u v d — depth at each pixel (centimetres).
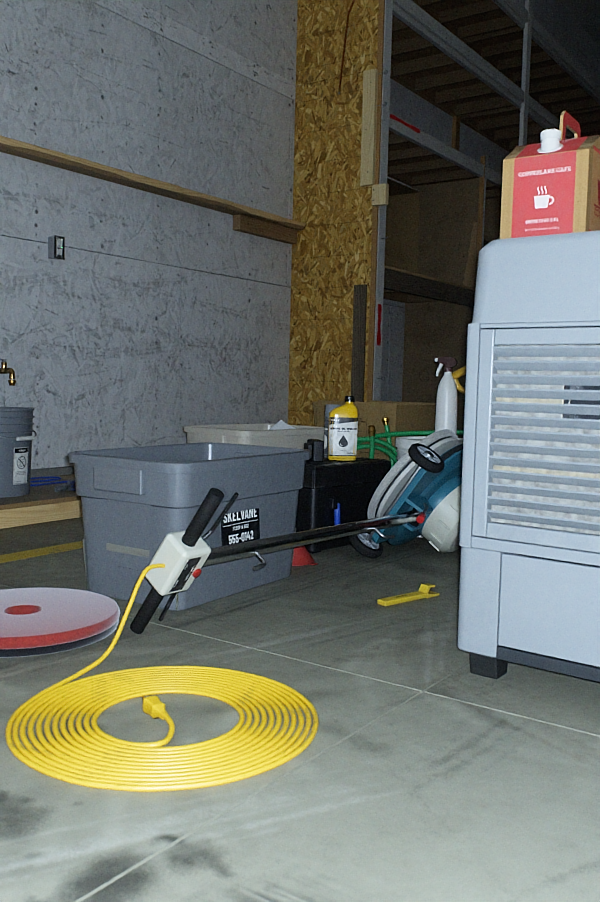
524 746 138.2
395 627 204.3
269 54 539.9
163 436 484.7
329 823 112.5
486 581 165.3
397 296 686.7
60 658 175.8
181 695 156.8
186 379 497.2
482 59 643.4
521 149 178.9
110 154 439.8
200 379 507.1
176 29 472.1
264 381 557.9
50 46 405.6
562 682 168.8
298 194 567.1
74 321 427.8
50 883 97.6
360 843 107.7
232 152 517.4
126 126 447.4
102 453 237.1
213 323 513.3
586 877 101.5
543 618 158.6
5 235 392.5
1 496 342.6
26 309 404.1
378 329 542.8
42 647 177.3
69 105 416.8
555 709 154.5
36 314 408.9
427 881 99.8
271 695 155.5
